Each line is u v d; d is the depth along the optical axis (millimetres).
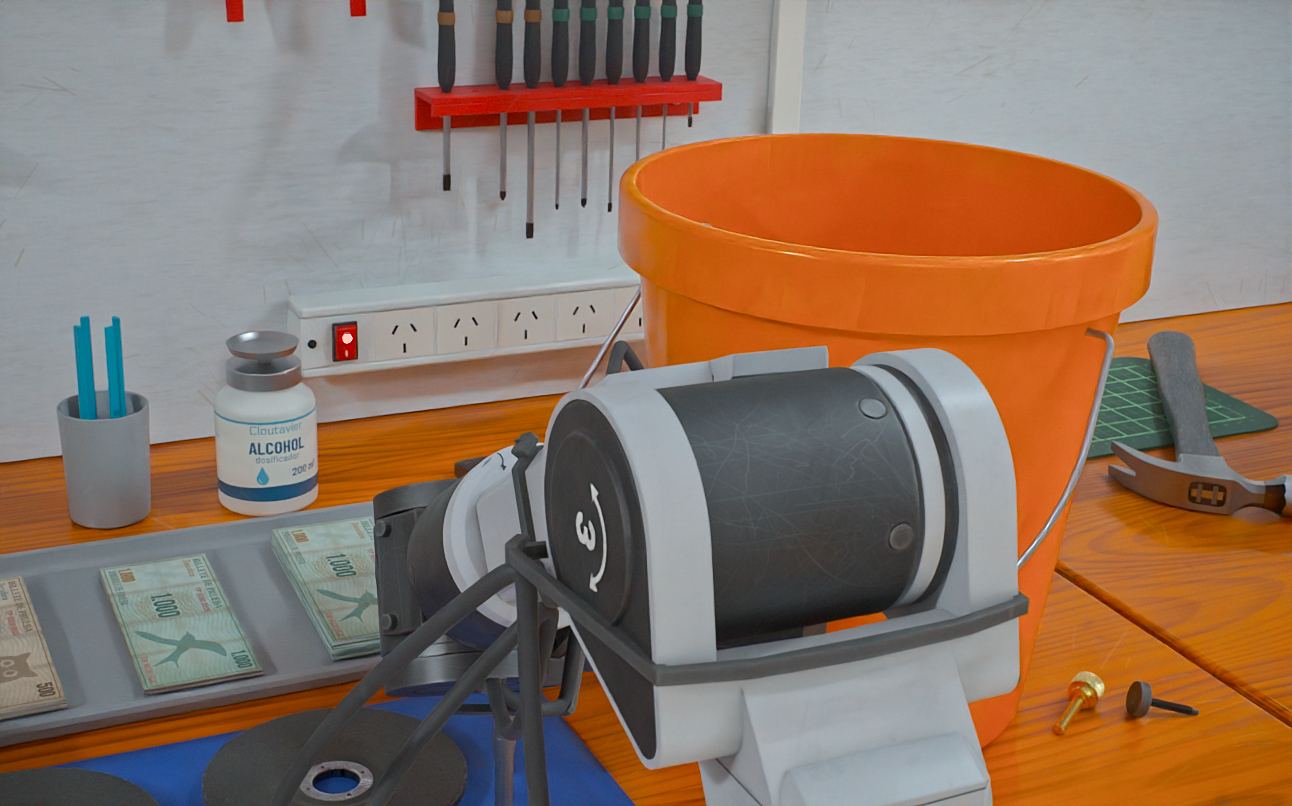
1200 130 1588
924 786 380
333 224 1275
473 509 549
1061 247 957
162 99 1196
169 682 945
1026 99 1496
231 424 1144
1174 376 1409
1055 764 916
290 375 1148
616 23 1287
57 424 1238
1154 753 930
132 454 1128
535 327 1330
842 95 1419
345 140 1259
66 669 967
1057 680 999
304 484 1170
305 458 1165
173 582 1053
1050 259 780
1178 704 965
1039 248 970
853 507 389
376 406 1336
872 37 1414
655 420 379
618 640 383
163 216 1222
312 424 1167
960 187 997
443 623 444
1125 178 1569
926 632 389
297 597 1056
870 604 405
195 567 1073
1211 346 1572
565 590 406
